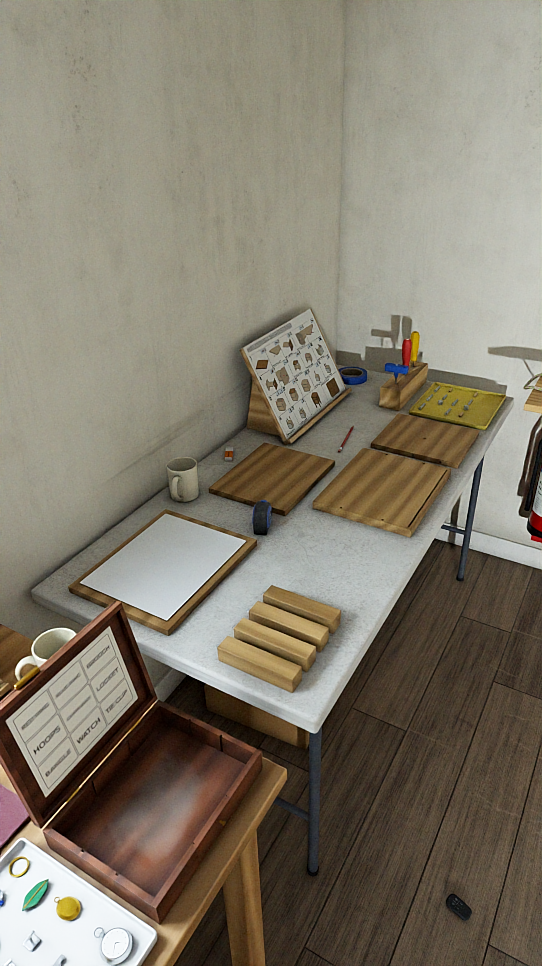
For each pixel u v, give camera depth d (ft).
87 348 4.584
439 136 6.634
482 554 8.653
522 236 6.679
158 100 4.583
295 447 6.279
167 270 5.127
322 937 4.784
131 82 4.326
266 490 5.525
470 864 5.212
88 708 3.153
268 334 6.405
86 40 3.933
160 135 4.687
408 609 7.781
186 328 5.528
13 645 4.108
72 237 4.222
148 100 4.500
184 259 5.276
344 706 6.585
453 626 7.520
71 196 4.132
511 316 7.110
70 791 3.046
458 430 6.397
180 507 5.425
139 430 5.316
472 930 4.798
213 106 5.116
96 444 4.909
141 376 5.170
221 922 4.887
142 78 4.401
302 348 6.815
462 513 8.609
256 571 4.687
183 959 4.680
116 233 4.552
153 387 5.337
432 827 5.484
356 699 6.658
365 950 4.704
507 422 7.703
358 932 4.808
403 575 4.615
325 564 4.738
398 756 6.078
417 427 6.472
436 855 5.281
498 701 6.591
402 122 6.749
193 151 5.043
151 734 3.495
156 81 4.520
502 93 6.179
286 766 6.016
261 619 4.138
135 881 2.840
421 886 5.077
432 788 5.791
